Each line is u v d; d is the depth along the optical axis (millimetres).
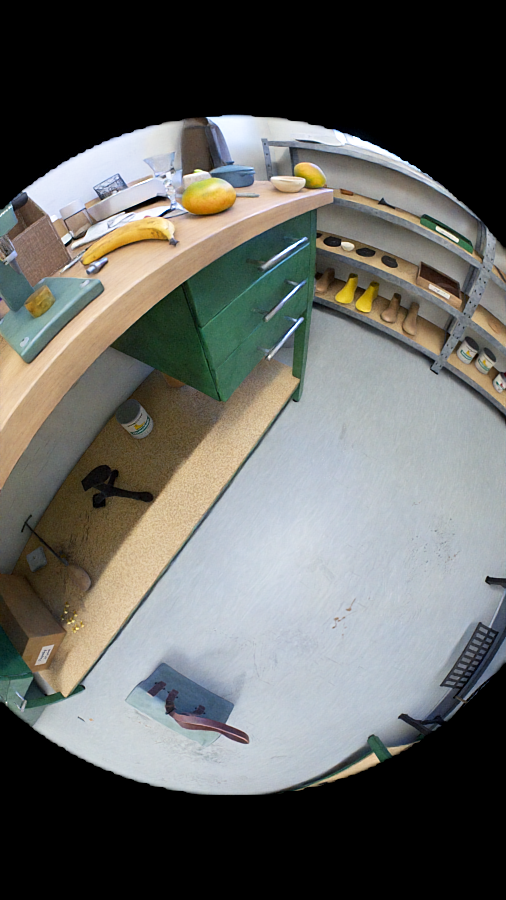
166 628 870
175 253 225
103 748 550
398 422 1062
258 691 727
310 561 908
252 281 406
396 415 1076
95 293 206
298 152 617
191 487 889
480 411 1011
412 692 583
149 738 630
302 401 1163
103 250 256
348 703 640
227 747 602
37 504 901
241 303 421
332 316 1360
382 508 938
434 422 1034
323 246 993
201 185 221
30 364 190
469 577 740
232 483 1064
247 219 260
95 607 760
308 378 1207
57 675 638
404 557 848
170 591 928
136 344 592
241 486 1054
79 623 738
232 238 267
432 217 567
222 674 774
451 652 616
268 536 966
